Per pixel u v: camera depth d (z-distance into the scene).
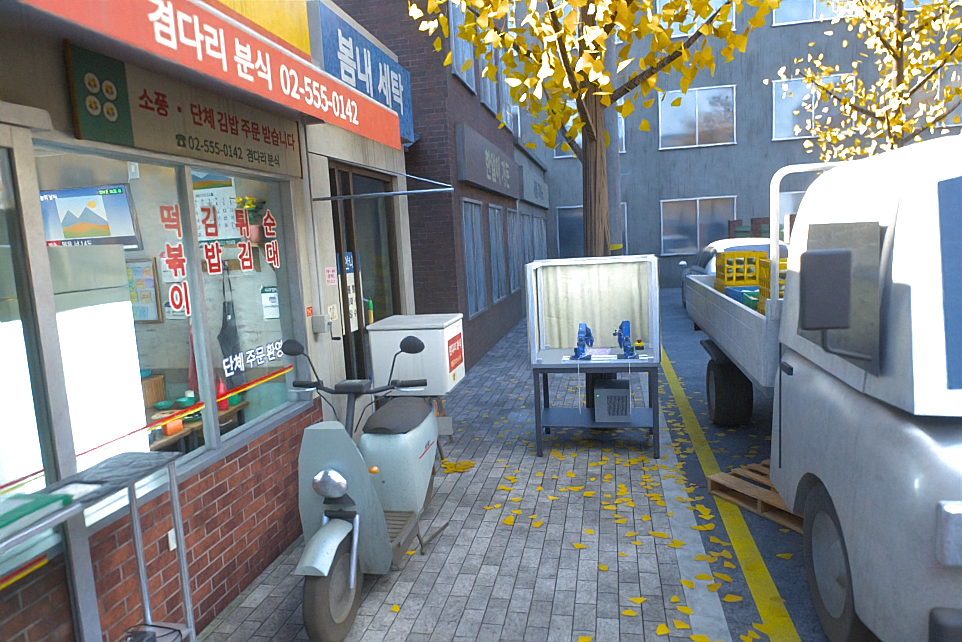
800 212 3.009
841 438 2.279
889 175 2.140
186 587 2.320
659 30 4.516
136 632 2.233
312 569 2.499
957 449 1.783
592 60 4.593
